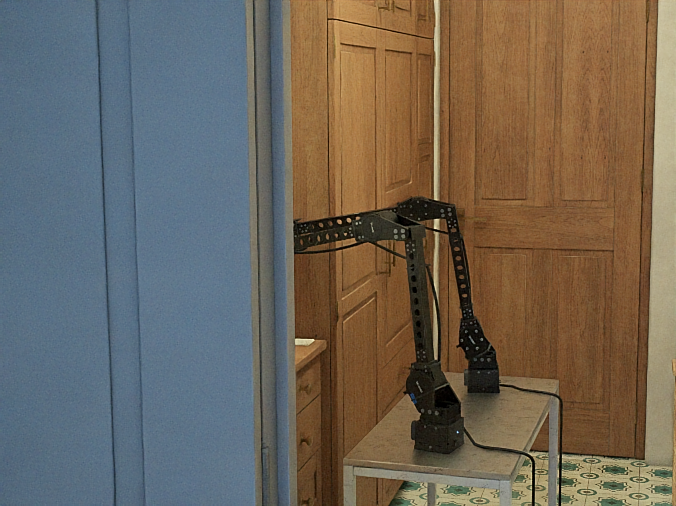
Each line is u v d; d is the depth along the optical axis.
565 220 4.905
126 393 1.109
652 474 4.774
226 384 1.090
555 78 4.842
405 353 4.439
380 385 4.032
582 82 4.810
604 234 4.870
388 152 4.062
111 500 1.120
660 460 4.879
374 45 3.802
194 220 1.071
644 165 4.788
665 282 4.772
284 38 1.136
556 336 4.991
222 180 1.063
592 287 4.916
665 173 4.712
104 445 1.112
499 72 4.895
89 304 1.094
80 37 1.059
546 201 4.915
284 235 1.158
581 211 4.882
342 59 3.425
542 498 4.509
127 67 1.064
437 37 4.890
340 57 3.411
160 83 1.056
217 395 1.093
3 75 1.070
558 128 4.867
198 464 1.104
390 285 4.155
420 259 2.719
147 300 1.086
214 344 1.086
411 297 2.731
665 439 4.861
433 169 4.904
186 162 1.064
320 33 3.327
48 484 1.124
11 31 1.064
